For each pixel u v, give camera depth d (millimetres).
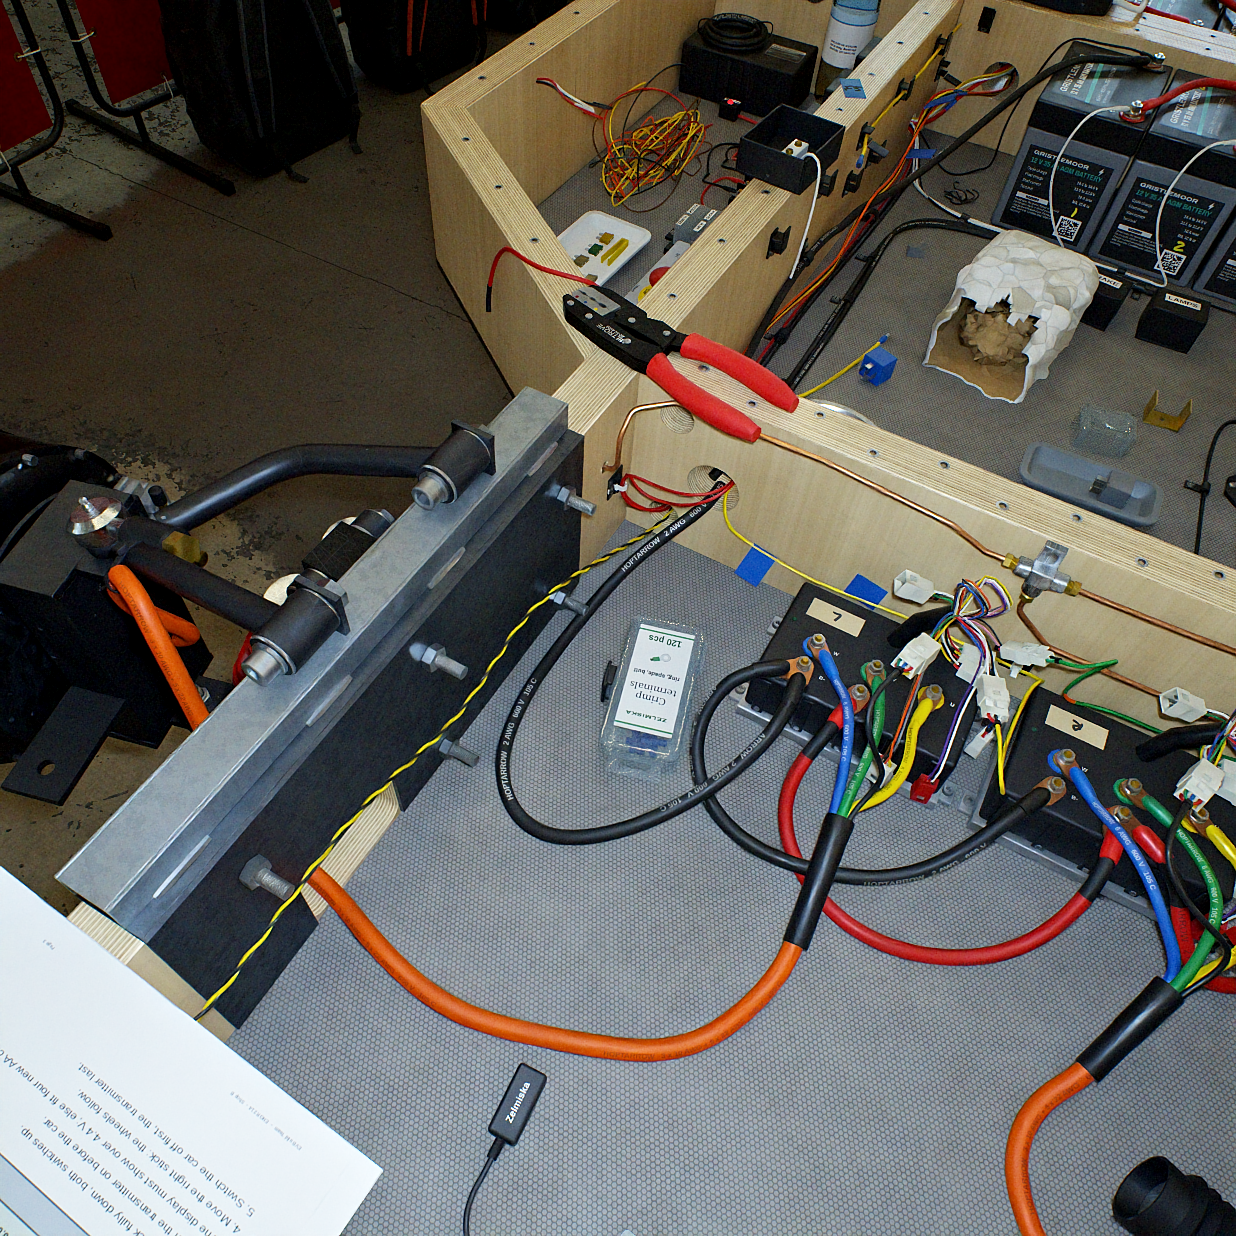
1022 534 715
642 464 869
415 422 1830
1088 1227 608
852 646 788
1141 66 1224
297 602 555
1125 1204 600
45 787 745
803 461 772
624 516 934
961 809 770
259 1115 453
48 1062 461
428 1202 596
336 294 2047
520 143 1152
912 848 753
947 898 730
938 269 1221
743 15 1425
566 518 779
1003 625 789
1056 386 1097
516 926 700
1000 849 757
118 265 2064
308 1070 636
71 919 505
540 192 1243
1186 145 1115
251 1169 440
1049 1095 630
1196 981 635
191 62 2108
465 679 734
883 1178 617
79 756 762
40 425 1770
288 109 2227
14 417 1779
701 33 1419
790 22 1424
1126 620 723
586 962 687
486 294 970
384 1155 609
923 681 772
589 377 782
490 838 738
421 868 721
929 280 1205
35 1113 449
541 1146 617
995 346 1075
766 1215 602
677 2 1351
